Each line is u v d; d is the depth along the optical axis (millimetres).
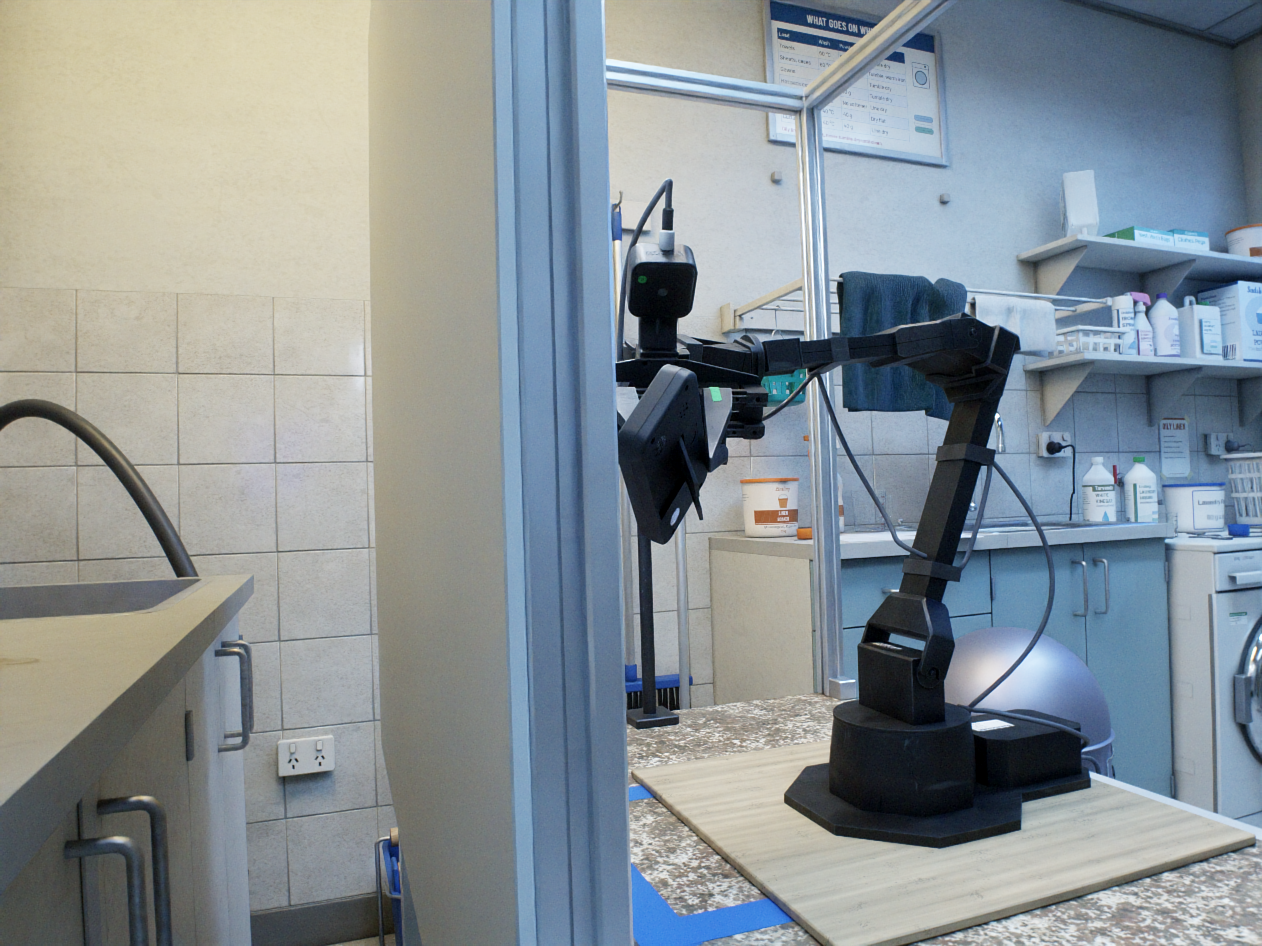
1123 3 2851
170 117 1847
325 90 1966
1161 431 2880
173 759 784
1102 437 2782
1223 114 3080
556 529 246
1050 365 2572
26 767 346
